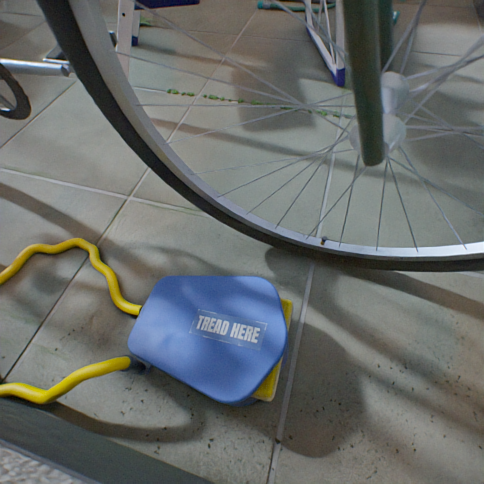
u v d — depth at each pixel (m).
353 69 0.173
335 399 0.425
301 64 0.962
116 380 0.450
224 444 0.400
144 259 0.568
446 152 0.705
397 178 0.663
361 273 0.535
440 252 0.427
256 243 0.580
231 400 0.352
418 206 0.617
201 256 0.567
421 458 0.384
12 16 1.279
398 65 0.936
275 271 0.544
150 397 0.435
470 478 0.371
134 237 0.598
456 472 0.375
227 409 0.423
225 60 0.994
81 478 0.260
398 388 0.430
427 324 0.480
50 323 0.504
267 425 0.410
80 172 0.712
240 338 0.395
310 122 0.789
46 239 0.603
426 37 1.035
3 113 0.489
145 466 0.346
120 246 0.587
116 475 0.287
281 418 0.416
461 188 0.640
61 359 0.470
